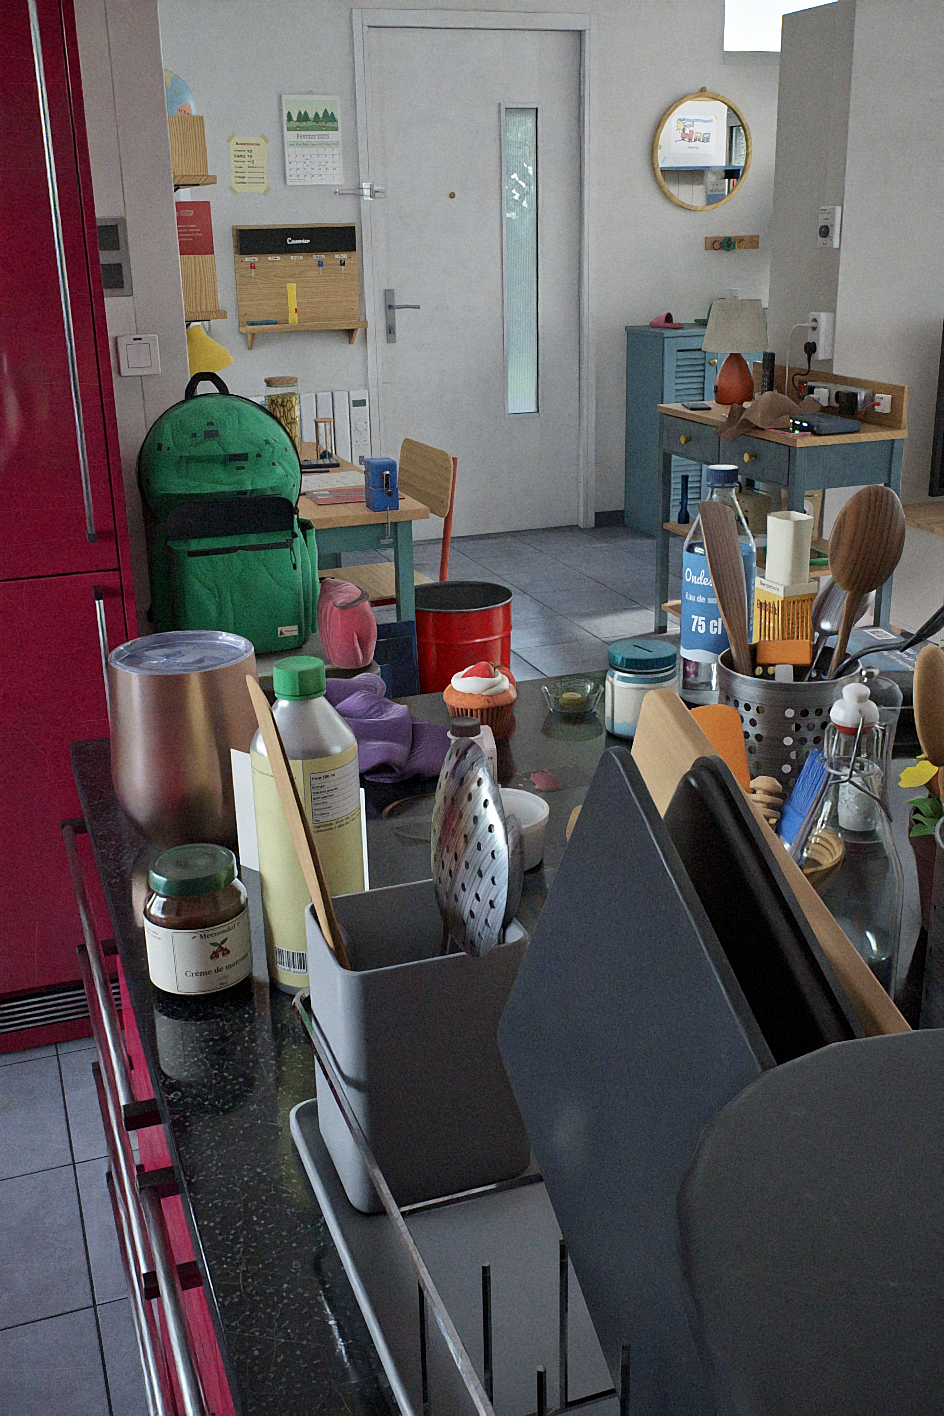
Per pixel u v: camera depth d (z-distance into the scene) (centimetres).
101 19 263.2
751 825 50.8
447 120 594.4
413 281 610.3
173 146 349.9
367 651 248.9
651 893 49.8
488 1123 76.7
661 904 49.1
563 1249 59.4
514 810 121.8
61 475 222.9
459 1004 73.7
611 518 673.2
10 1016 253.7
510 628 370.6
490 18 583.6
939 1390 22.7
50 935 245.9
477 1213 76.3
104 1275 202.0
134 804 118.6
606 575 582.2
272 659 259.1
